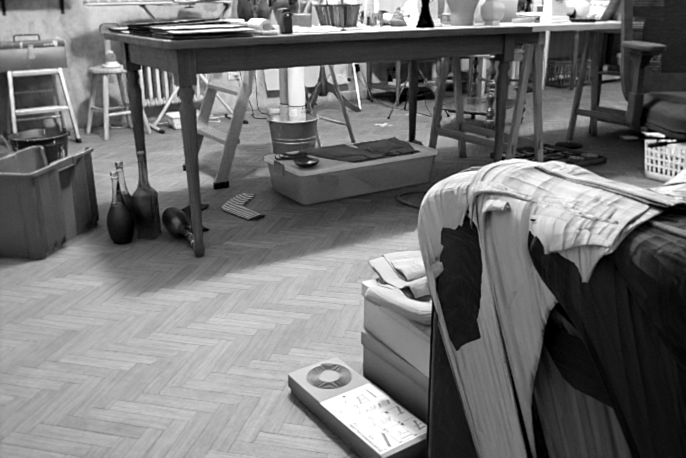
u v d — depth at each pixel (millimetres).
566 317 789
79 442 1376
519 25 2880
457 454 1028
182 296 2054
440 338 1012
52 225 2374
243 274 2215
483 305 911
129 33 2475
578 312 745
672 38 2606
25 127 4567
